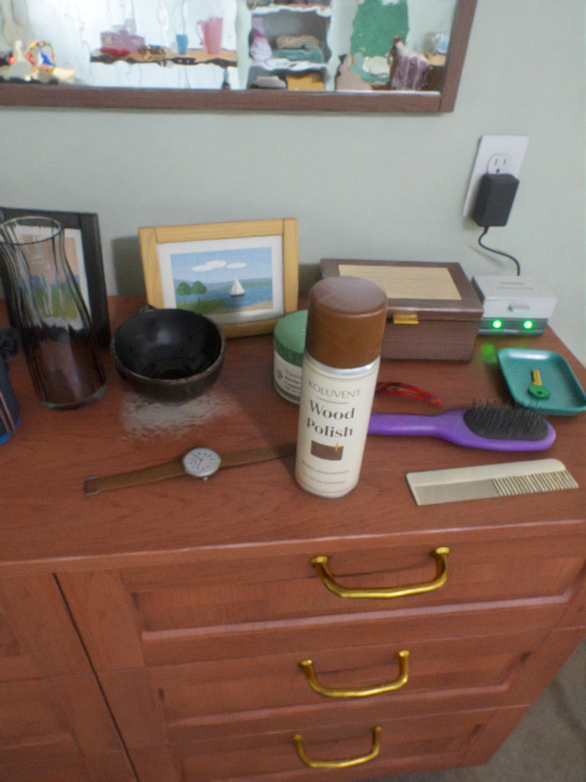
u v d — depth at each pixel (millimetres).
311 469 535
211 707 762
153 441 605
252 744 865
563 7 683
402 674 695
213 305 737
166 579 550
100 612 575
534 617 695
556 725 1194
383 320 439
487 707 877
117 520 524
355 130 746
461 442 606
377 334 440
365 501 553
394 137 758
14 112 688
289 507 543
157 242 676
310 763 839
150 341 687
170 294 716
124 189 761
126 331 658
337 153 763
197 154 743
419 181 801
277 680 741
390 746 947
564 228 877
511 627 706
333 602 619
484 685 839
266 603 604
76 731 757
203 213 795
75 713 721
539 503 560
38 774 839
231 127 726
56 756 804
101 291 698
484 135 767
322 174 779
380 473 582
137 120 709
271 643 662
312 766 837
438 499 554
